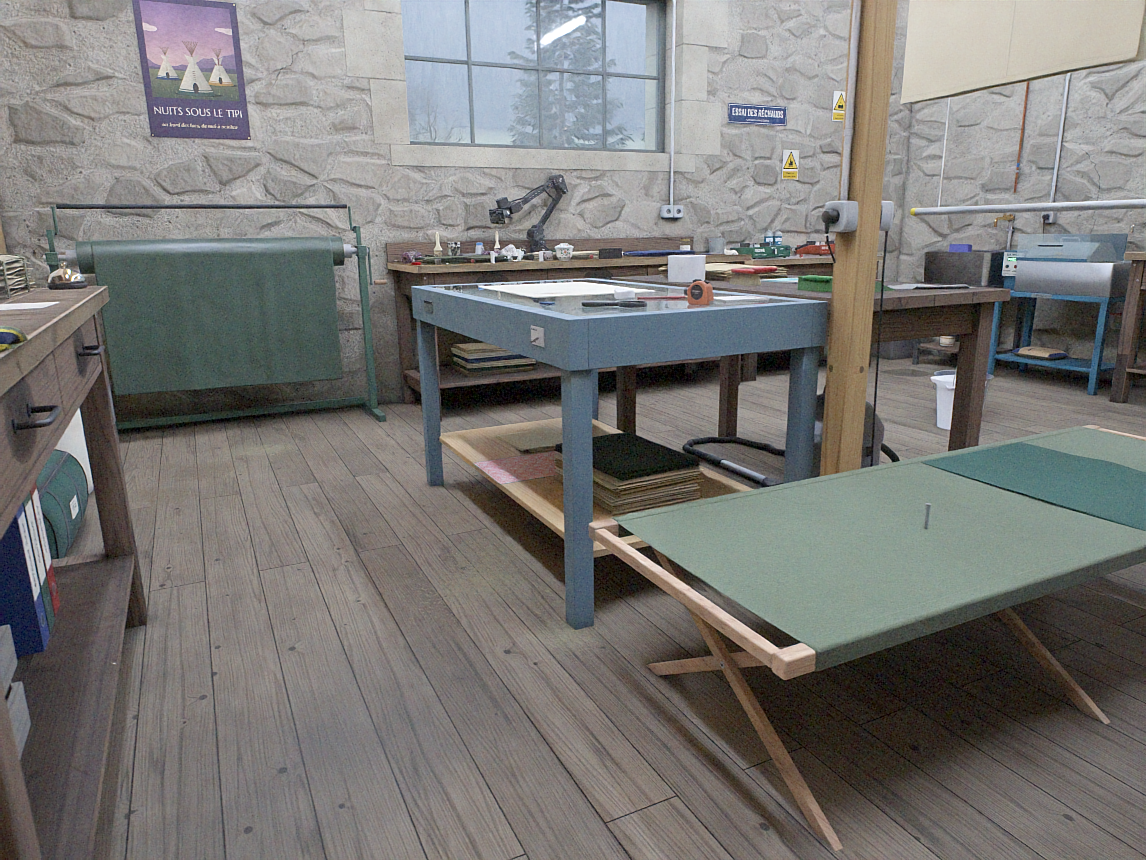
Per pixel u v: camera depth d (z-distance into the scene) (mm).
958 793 1506
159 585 2463
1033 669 1922
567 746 1662
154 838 1426
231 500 3245
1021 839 1391
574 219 5367
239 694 1870
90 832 1148
